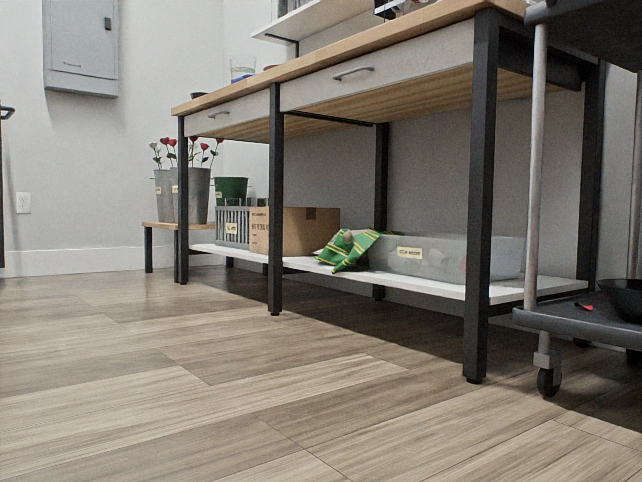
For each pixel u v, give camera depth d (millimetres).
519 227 1684
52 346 1403
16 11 2634
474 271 1135
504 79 1334
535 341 1535
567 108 1546
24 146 2693
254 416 956
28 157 2708
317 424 924
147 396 1047
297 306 2020
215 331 1598
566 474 762
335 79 1499
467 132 1838
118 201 3006
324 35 2490
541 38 1005
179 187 2498
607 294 995
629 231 1354
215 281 2655
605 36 1072
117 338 1497
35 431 879
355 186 2338
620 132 1428
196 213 2654
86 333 1549
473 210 1132
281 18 2378
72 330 1583
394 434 888
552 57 1333
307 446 839
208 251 2355
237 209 2335
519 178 1679
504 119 1718
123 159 3009
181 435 872
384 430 904
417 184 2036
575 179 1533
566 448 846
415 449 834
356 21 2301
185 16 3186
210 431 889
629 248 1353
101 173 2938
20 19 2647
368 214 2272
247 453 812
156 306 1977
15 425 901
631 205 1347
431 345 1472
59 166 2802
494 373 1228
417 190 2037
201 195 2659
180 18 3168
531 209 1030
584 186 1453
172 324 1683
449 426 924
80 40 2727
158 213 2880
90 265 2919
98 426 902
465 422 943
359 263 1811
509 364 1302
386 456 809
